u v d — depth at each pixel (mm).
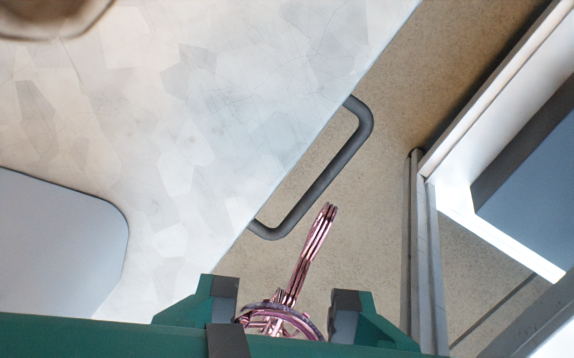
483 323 1349
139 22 321
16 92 350
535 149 920
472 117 1030
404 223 972
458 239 1278
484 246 1274
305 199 442
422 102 1175
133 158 354
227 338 176
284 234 457
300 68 315
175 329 182
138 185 361
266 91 324
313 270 1372
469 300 1332
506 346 527
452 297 1336
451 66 1139
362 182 1264
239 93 327
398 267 1330
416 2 293
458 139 1049
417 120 1191
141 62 329
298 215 448
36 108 352
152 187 360
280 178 343
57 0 323
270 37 312
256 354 175
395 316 1382
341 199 1288
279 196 1311
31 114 354
